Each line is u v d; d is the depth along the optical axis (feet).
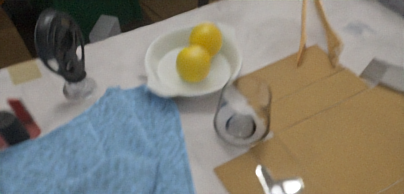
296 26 2.421
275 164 1.752
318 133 1.872
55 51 1.681
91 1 5.021
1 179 1.682
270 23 2.441
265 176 1.684
